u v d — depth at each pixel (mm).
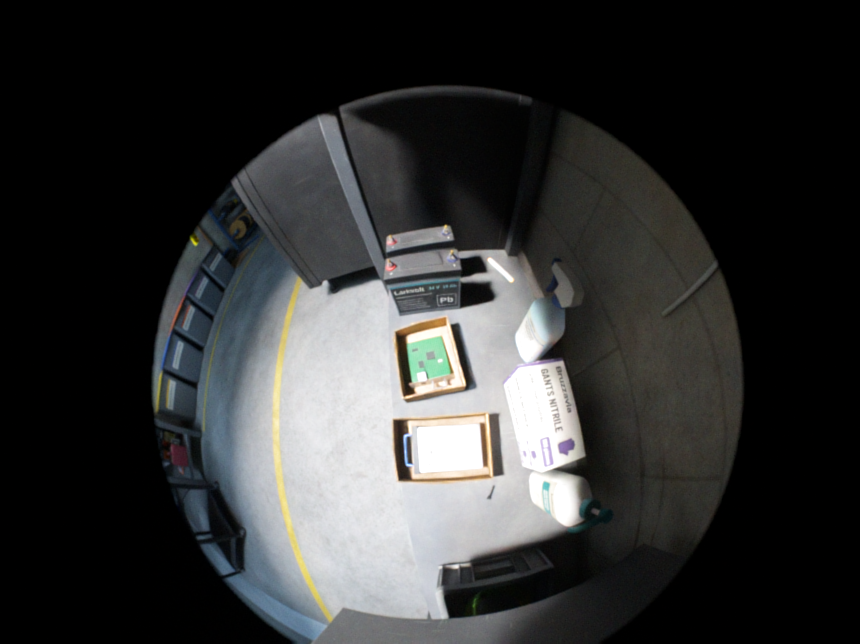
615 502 301
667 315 164
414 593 504
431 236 446
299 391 711
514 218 476
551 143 191
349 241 558
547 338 381
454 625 122
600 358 361
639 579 75
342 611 125
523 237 569
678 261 103
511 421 487
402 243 444
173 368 424
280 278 907
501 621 117
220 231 693
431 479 442
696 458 111
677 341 154
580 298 275
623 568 117
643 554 114
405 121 178
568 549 388
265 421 682
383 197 427
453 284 462
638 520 214
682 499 119
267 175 158
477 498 444
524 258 614
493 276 599
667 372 184
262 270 971
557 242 400
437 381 505
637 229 154
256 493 594
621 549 233
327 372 727
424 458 441
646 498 210
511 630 97
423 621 131
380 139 223
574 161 181
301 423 678
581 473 457
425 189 427
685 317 127
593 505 230
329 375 723
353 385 710
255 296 896
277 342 779
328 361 738
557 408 372
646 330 218
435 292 485
